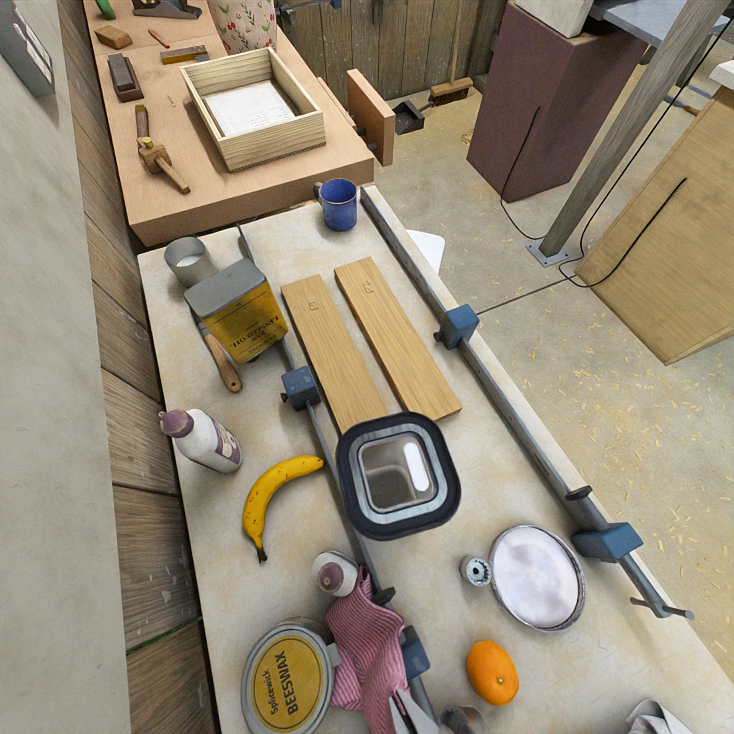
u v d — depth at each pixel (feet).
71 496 1.186
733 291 4.134
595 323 5.557
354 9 7.018
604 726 1.408
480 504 1.782
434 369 2.063
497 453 1.901
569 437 4.718
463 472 1.856
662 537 4.159
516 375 5.149
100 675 1.044
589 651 1.512
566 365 5.224
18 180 1.628
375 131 3.601
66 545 1.095
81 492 1.235
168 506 1.885
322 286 2.368
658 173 4.385
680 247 4.455
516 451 1.905
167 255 2.322
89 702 0.983
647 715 1.419
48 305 1.466
